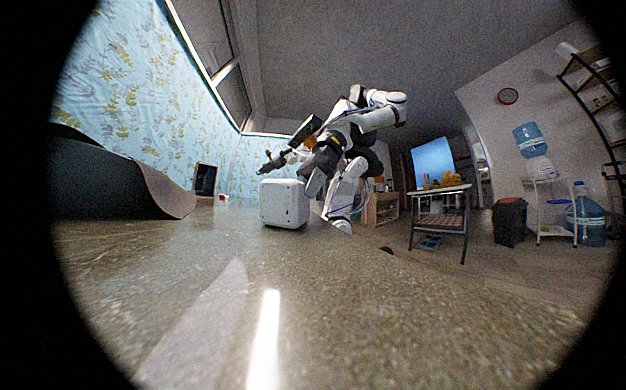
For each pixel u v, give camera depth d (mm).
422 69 745
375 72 1006
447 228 599
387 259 63
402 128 2312
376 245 1234
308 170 233
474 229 649
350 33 511
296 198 148
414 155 2235
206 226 64
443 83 799
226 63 308
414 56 615
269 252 67
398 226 1901
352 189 510
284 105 1594
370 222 2175
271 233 114
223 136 529
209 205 161
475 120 643
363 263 63
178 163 165
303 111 1846
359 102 472
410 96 1297
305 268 56
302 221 160
